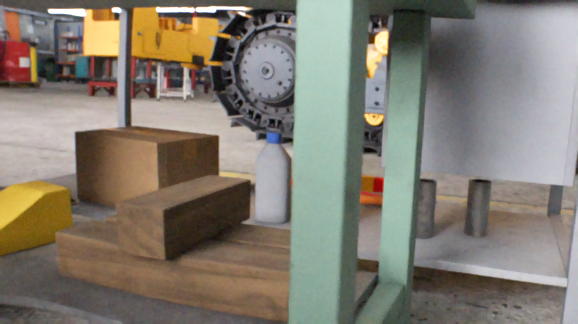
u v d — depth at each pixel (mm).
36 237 872
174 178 1274
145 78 13869
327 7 474
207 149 1386
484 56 1054
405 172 880
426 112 1094
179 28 10874
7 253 829
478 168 1092
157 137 1293
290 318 532
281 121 4144
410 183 881
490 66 1055
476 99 1070
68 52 14306
